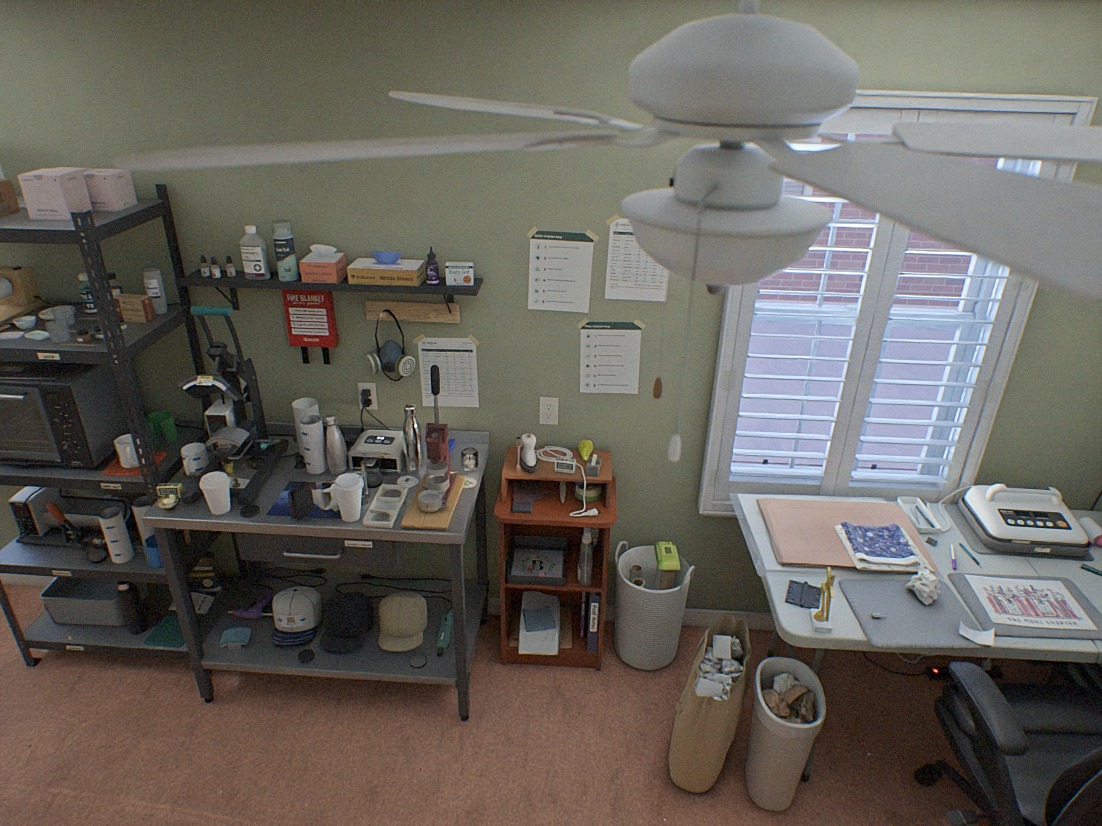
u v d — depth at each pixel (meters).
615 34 2.228
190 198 2.544
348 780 2.544
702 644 2.568
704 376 2.718
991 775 1.885
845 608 2.276
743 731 2.750
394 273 2.470
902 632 2.170
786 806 2.457
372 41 2.281
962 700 2.205
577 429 2.854
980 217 0.478
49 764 2.575
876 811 2.466
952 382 2.660
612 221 2.483
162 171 2.508
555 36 2.241
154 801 2.459
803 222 0.840
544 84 2.305
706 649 2.653
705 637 2.558
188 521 2.400
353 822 2.408
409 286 2.469
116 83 2.387
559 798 2.497
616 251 2.529
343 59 2.310
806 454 2.791
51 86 2.404
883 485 2.842
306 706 2.824
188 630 2.654
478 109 1.221
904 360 2.609
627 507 3.002
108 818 2.401
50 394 2.432
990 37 2.162
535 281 2.596
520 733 2.730
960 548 2.554
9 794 2.469
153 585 3.217
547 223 2.502
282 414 2.913
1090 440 2.730
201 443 2.650
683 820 2.431
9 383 2.434
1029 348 2.585
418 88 2.335
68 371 2.514
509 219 2.504
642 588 2.809
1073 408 2.676
